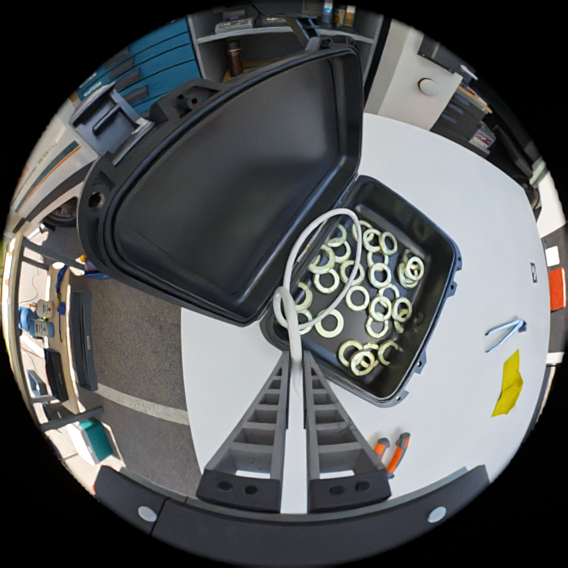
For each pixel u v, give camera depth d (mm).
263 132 134
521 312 311
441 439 265
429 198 352
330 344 301
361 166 359
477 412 271
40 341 1045
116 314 1140
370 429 278
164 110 51
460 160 385
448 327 308
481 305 315
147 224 102
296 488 255
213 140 106
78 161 515
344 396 290
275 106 124
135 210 90
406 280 307
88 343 1046
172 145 65
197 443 270
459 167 379
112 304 1151
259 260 235
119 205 61
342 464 59
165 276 109
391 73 366
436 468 248
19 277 385
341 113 191
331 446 59
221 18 293
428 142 388
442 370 294
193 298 132
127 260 75
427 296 285
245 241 195
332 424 71
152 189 92
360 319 307
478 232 344
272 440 71
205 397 287
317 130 186
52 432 772
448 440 263
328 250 266
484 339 302
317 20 291
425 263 323
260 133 132
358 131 208
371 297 313
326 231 260
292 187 212
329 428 69
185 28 182
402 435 255
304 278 297
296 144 174
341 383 233
